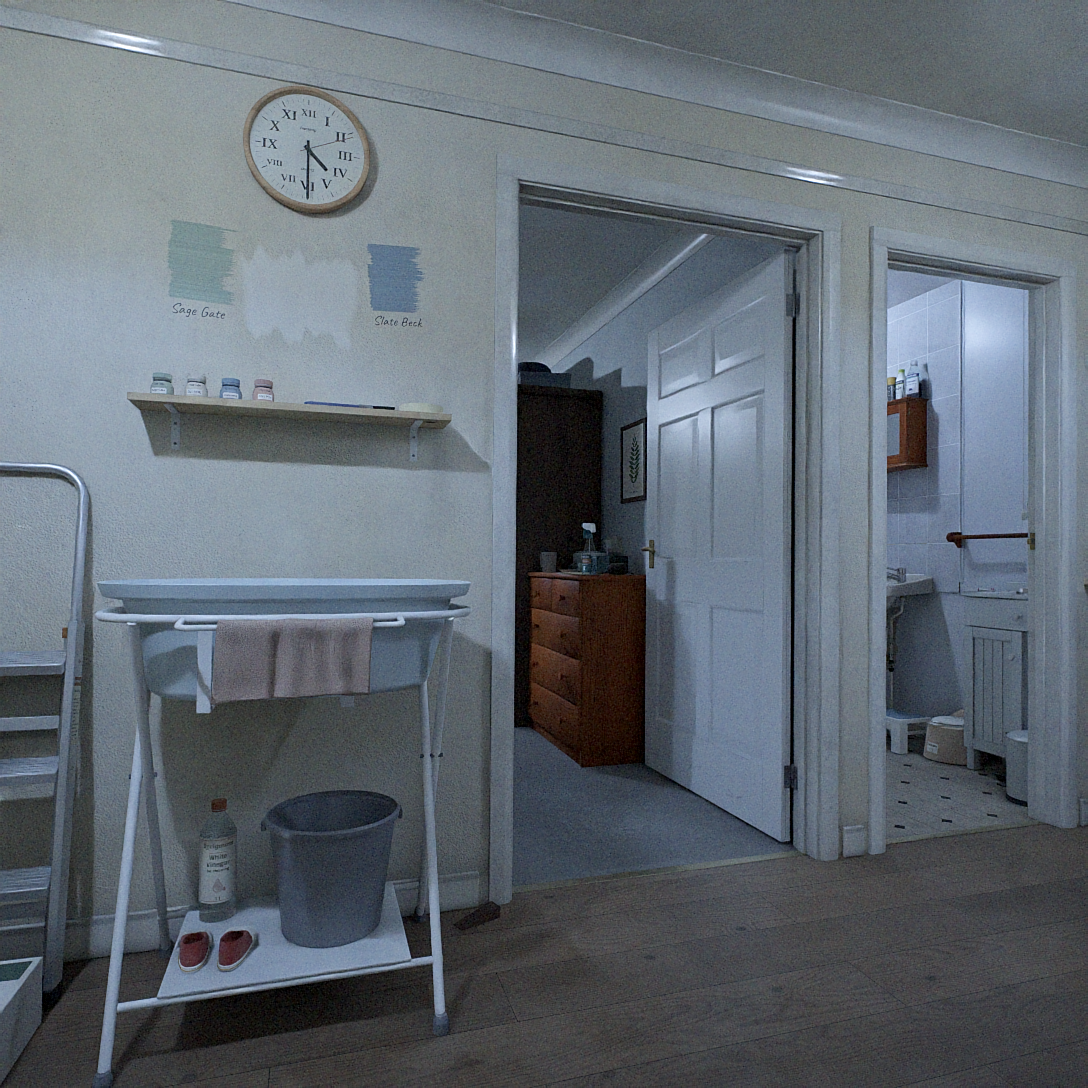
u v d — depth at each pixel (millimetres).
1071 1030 1513
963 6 1975
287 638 1366
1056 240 2710
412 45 2009
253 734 1870
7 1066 1353
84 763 1757
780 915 1994
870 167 2463
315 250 1928
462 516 2037
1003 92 2333
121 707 1782
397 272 1990
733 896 2104
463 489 2038
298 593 1436
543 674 3903
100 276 1778
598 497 4368
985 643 3357
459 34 2034
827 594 2376
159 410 1801
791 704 2647
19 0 1734
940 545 3945
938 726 3572
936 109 2424
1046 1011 1577
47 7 1751
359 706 1949
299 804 1743
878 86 2310
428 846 1632
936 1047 1456
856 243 2442
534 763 3459
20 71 1733
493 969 1717
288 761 1894
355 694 1423
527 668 4226
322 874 1534
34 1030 1473
